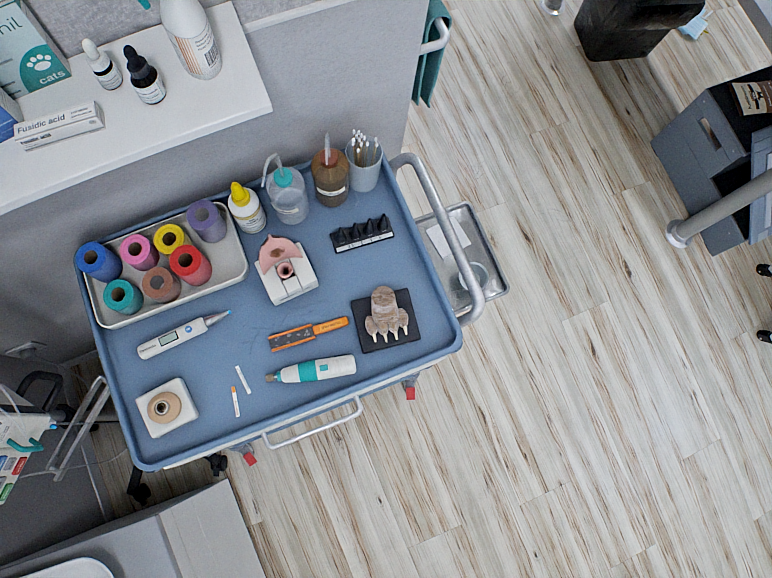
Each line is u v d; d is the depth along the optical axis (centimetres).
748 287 196.4
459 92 206.2
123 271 97.2
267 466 173.1
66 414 109.8
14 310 116.3
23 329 129.0
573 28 216.5
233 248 99.4
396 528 171.2
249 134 90.8
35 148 55.3
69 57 58.9
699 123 177.8
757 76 170.8
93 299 93.7
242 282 98.5
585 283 192.6
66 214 89.6
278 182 87.3
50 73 55.8
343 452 175.5
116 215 97.4
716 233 190.5
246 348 96.0
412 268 100.8
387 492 173.6
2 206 54.3
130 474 169.7
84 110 54.1
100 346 92.1
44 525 127.4
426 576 168.4
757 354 190.8
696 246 198.6
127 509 167.2
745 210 181.2
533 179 200.1
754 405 186.6
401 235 102.1
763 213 172.7
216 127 58.3
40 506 129.2
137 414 92.3
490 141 202.4
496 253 193.0
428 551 170.2
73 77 57.8
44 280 109.2
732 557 174.2
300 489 172.2
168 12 48.9
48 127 53.5
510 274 191.7
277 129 92.9
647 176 203.5
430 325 98.8
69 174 55.3
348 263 100.4
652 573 171.9
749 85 166.7
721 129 169.1
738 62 219.3
